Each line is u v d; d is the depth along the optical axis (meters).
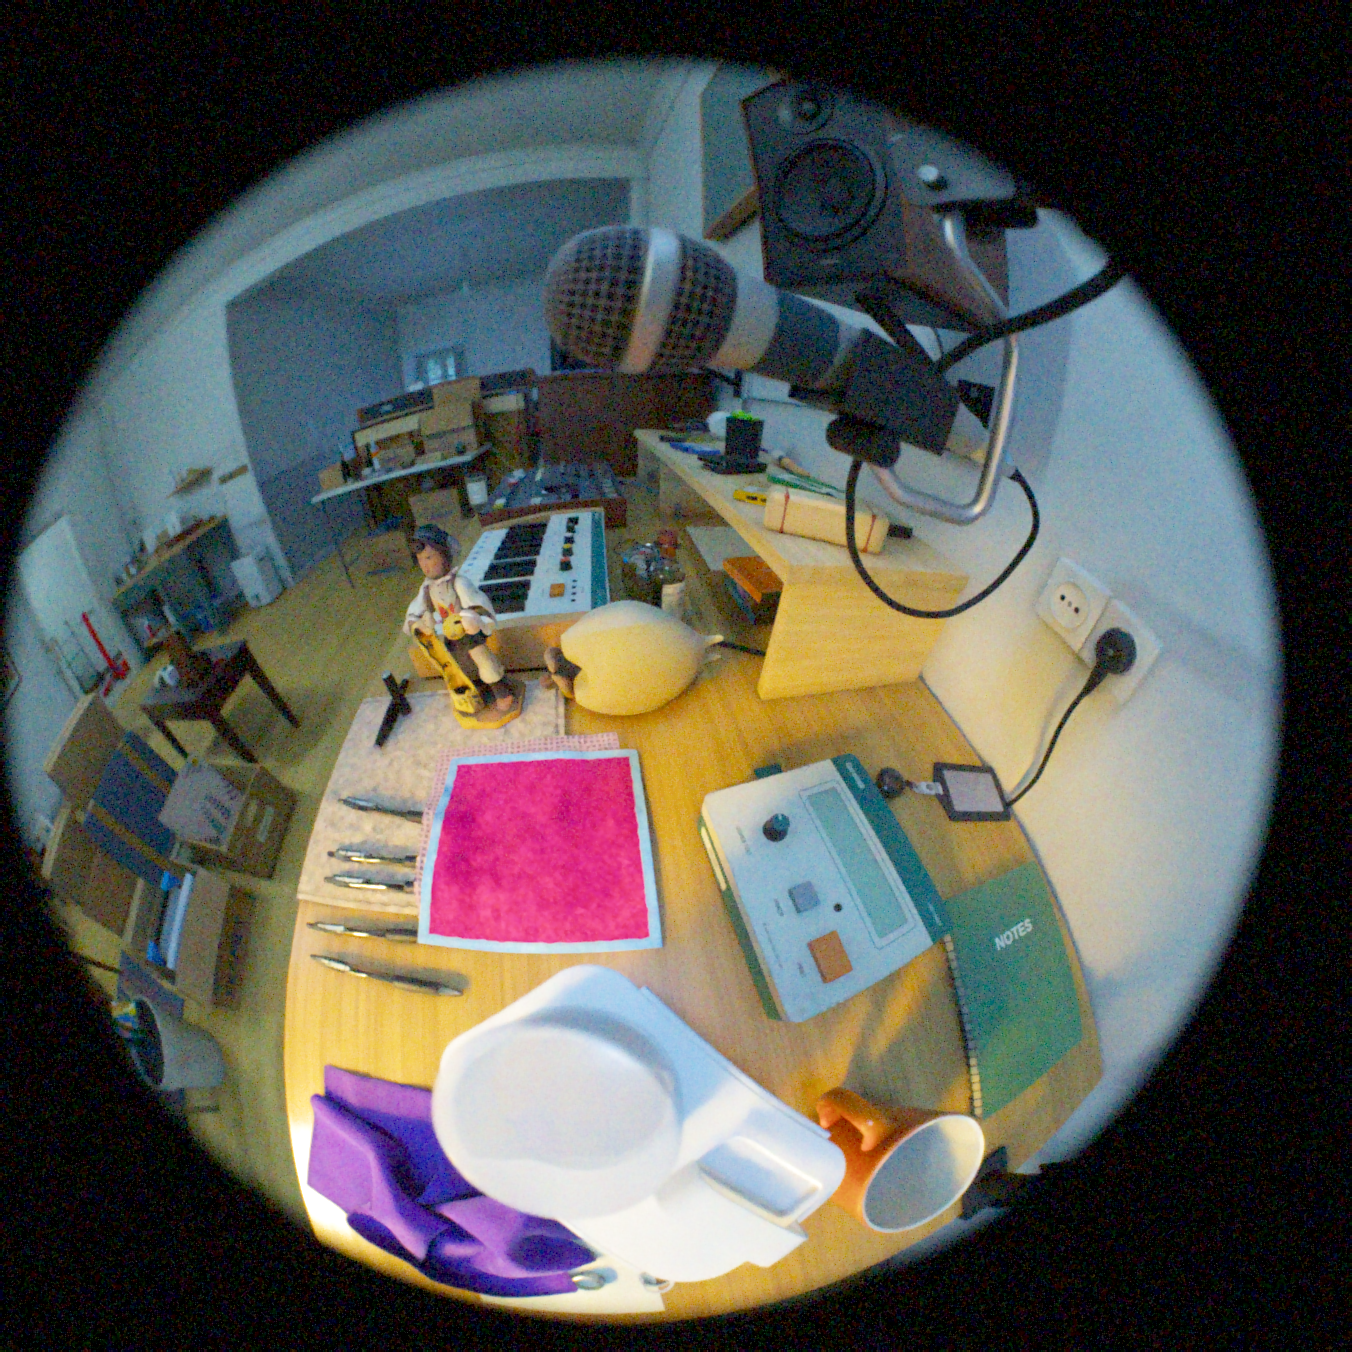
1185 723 0.086
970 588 0.345
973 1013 0.144
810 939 0.188
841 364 0.084
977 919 0.200
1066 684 0.226
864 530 0.299
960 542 0.345
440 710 0.384
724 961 0.220
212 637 1.934
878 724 0.375
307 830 0.957
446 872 0.244
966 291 0.106
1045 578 0.235
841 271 0.140
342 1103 0.102
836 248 0.130
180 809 0.637
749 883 0.219
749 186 0.301
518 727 0.369
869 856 0.226
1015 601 0.281
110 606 1.150
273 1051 0.390
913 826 0.284
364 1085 0.120
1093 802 0.185
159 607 1.852
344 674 1.547
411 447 1.887
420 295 2.725
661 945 0.228
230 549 1.895
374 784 0.311
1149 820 0.114
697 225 0.680
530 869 0.261
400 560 2.322
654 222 1.051
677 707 0.396
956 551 0.355
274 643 1.784
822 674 0.387
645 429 1.036
